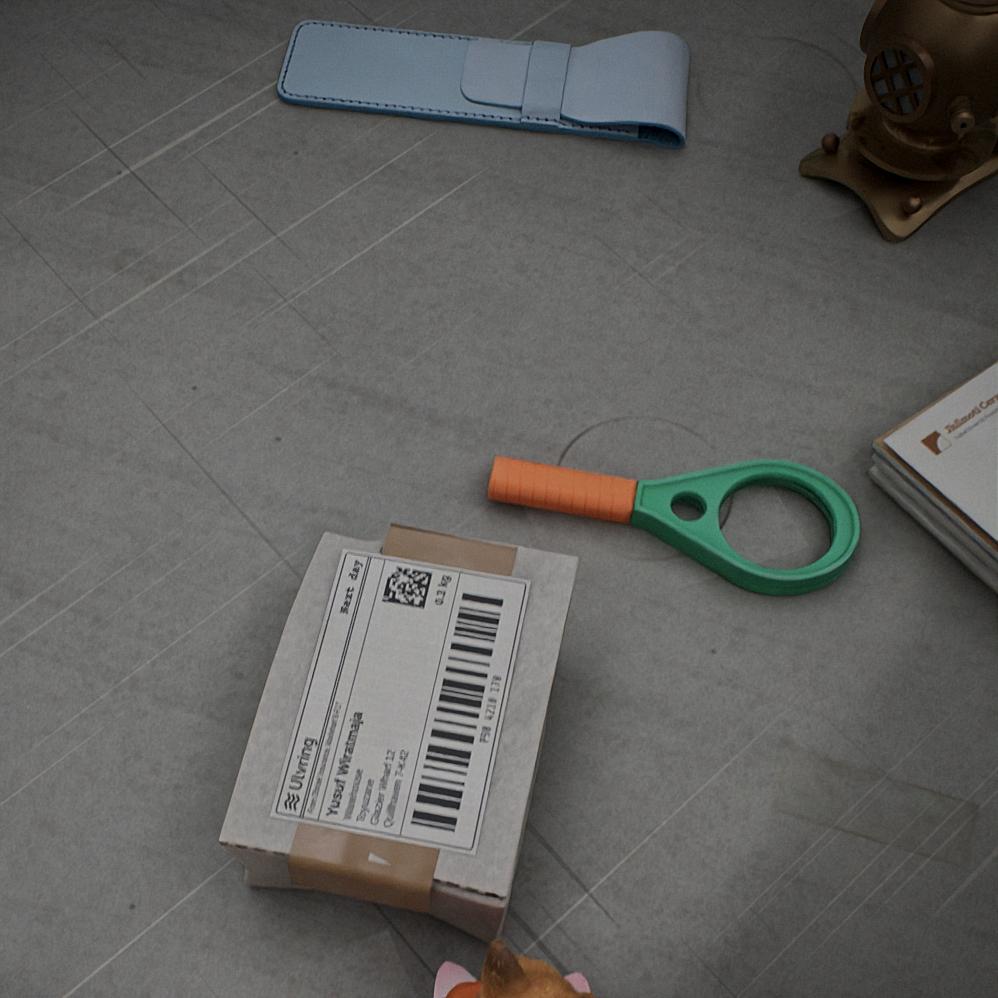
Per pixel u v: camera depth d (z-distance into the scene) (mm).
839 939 530
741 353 655
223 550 608
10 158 713
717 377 648
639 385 647
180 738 569
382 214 694
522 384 647
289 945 530
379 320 665
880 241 685
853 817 552
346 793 497
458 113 719
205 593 599
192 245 686
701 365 652
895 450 594
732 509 616
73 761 565
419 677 517
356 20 757
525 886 540
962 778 559
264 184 704
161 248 685
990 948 528
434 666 519
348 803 495
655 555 606
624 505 602
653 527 605
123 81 737
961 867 543
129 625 592
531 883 541
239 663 584
